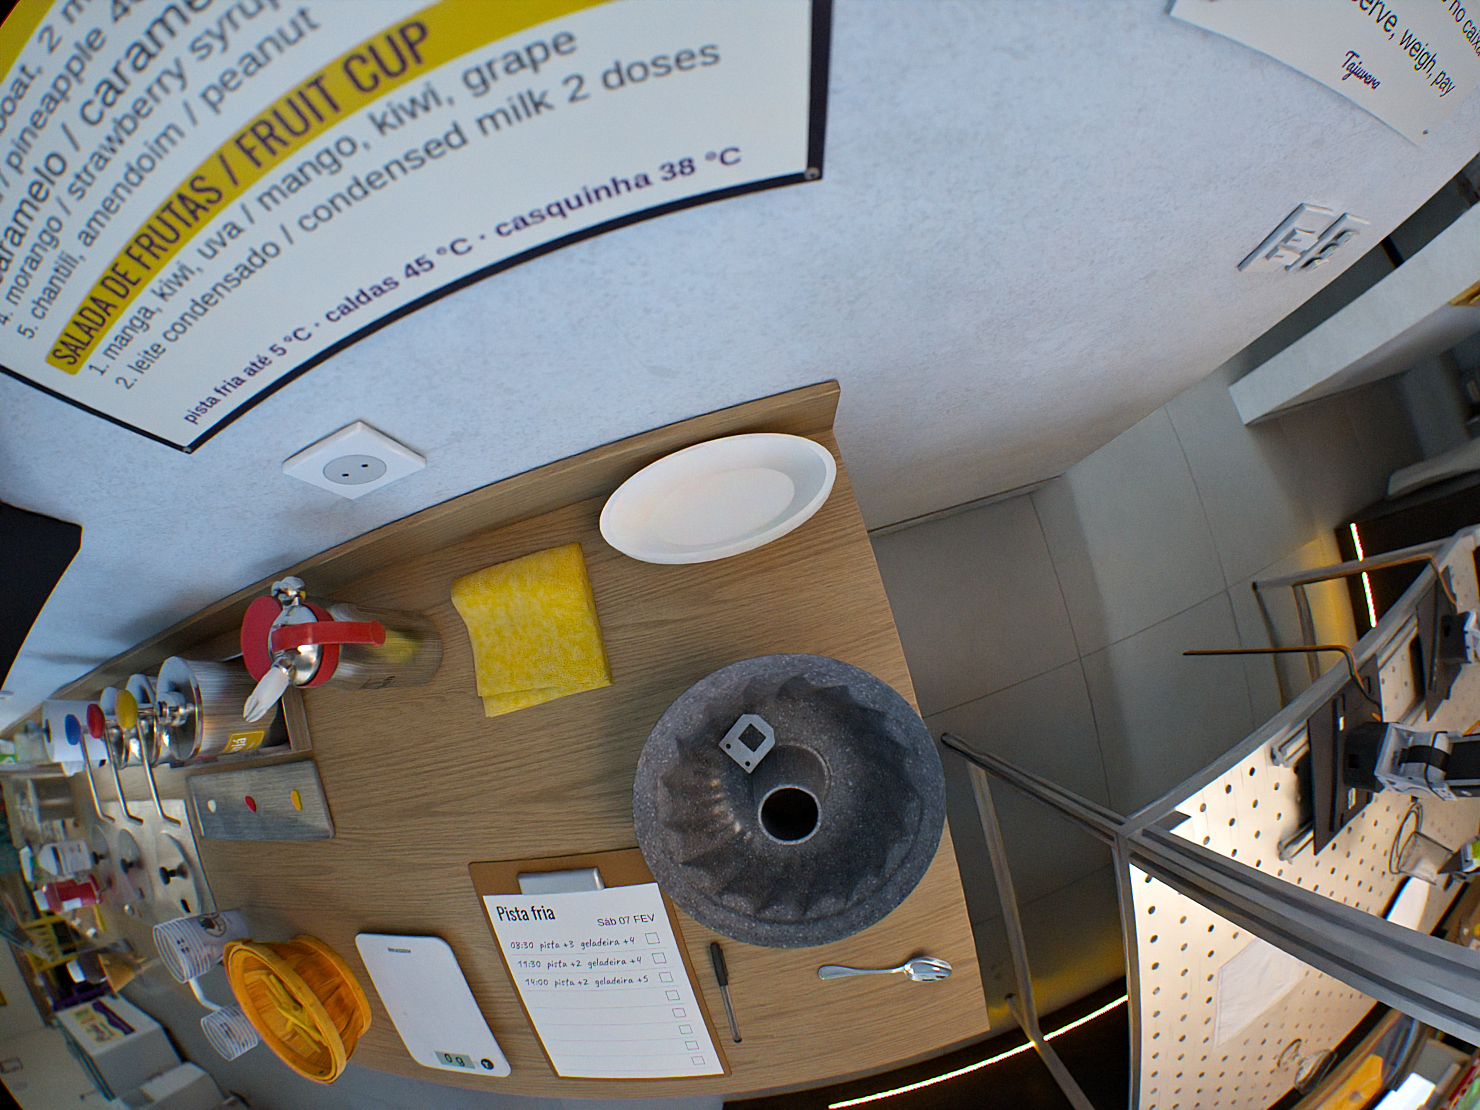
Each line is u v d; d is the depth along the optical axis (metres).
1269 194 0.240
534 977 0.458
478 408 0.340
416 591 0.541
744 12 0.125
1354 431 1.388
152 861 0.488
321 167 0.123
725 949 0.462
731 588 0.524
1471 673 0.427
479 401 0.333
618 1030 0.444
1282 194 0.236
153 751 0.350
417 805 0.501
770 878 0.445
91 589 0.283
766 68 0.151
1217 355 0.620
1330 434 1.395
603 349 0.325
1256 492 1.382
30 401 0.098
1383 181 0.177
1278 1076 0.337
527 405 0.360
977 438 0.770
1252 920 0.261
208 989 0.440
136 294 0.110
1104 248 0.321
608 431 0.441
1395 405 1.391
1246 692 1.277
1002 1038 1.124
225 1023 0.330
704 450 0.479
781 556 0.526
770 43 0.140
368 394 0.275
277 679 0.309
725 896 0.407
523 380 0.328
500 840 0.491
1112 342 0.508
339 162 0.125
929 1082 1.042
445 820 0.497
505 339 0.281
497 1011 0.453
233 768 0.516
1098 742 1.299
